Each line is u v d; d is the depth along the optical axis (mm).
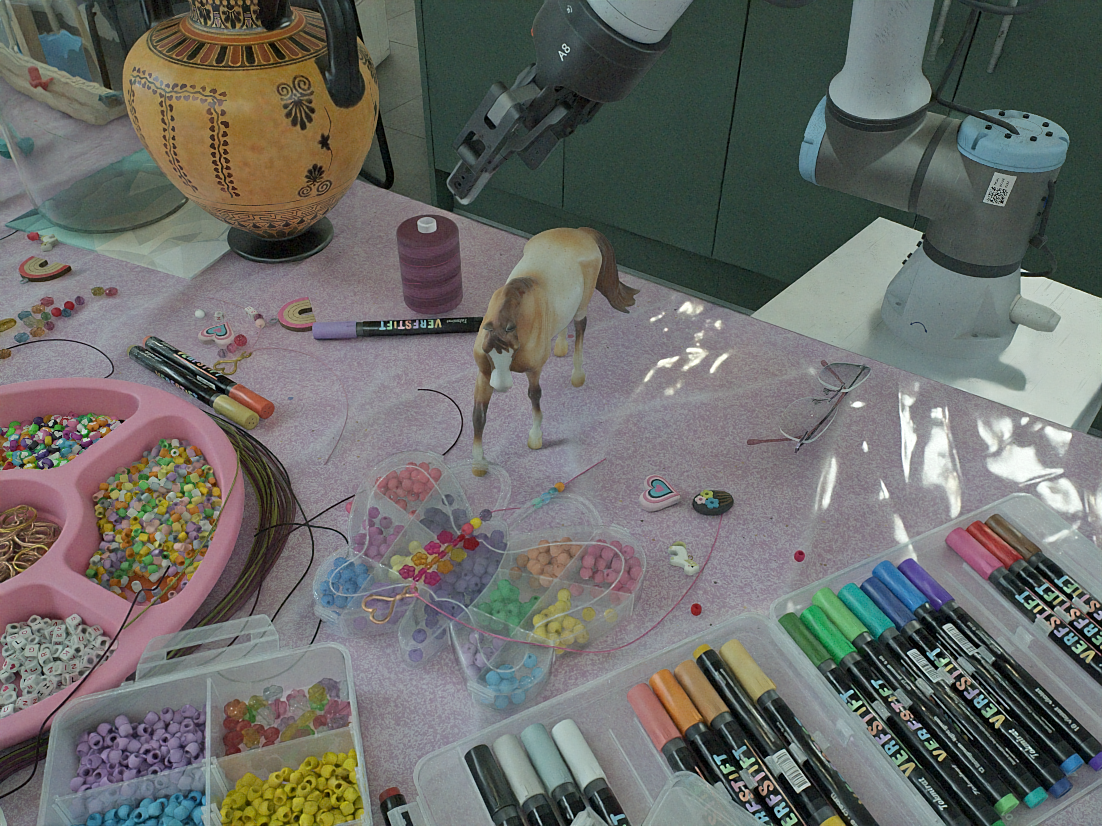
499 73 1994
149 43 683
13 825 423
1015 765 436
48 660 473
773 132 1714
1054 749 445
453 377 680
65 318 733
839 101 805
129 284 772
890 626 496
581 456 616
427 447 622
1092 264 1528
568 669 490
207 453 590
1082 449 627
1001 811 424
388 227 850
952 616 504
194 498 560
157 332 720
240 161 674
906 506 584
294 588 528
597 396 665
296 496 585
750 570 543
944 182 795
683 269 2092
